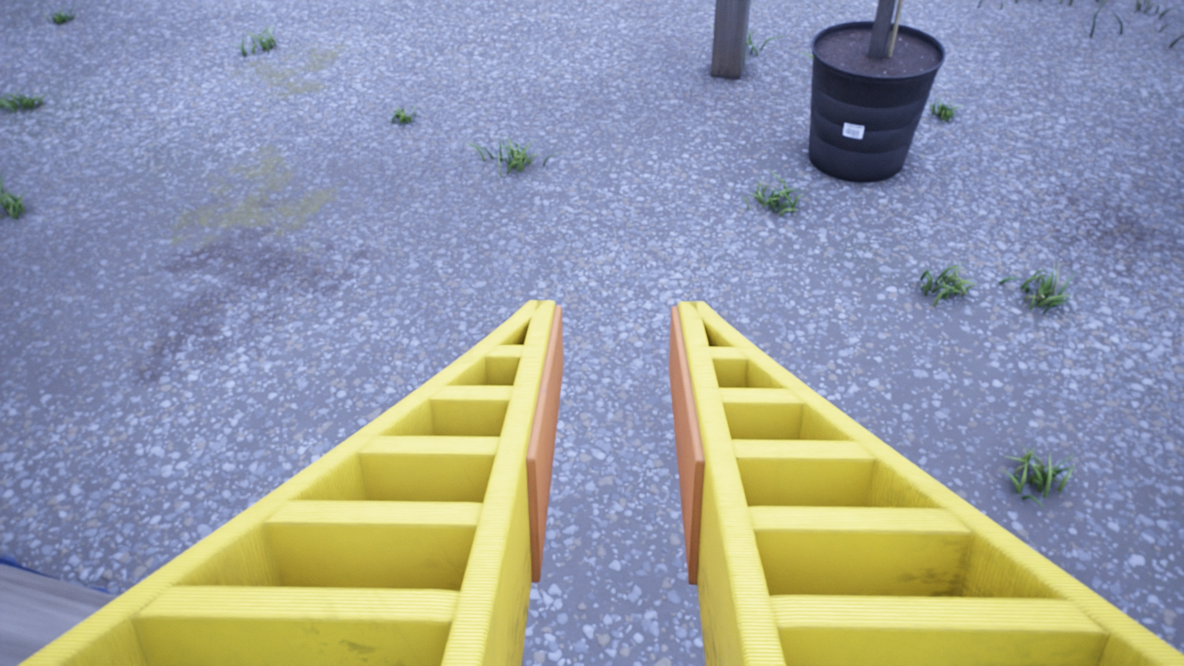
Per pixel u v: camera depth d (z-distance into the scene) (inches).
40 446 60.95
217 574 2.87
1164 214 77.31
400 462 3.49
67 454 60.32
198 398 63.99
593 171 85.72
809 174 84.07
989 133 88.76
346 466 3.42
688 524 3.76
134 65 107.54
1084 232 75.70
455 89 99.91
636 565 52.28
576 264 74.60
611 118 93.63
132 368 66.62
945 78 98.09
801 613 2.59
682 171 85.20
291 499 3.16
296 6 120.25
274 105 98.38
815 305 69.59
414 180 85.53
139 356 67.62
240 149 91.18
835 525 3.01
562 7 116.98
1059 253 73.61
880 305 69.34
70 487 58.13
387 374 65.24
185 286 74.04
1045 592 2.72
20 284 74.98
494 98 97.95
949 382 62.78
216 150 91.18
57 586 17.77
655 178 84.41
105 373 66.30
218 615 2.59
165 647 2.65
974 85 96.62
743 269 73.35
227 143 92.22
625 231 77.99
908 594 3.11
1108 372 63.02
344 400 63.36
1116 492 55.13
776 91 97.05
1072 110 91.75
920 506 3.21
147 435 61.41
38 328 70.52
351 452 3.46
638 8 115.90
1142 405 60.54
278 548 3.08
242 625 2.60
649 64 103.17
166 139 93.29
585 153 88.34
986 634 2.54
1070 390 61.81
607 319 69.12
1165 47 102.18
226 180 86.65
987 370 63.56
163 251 77.95
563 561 52.65
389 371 65.48
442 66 104.55
